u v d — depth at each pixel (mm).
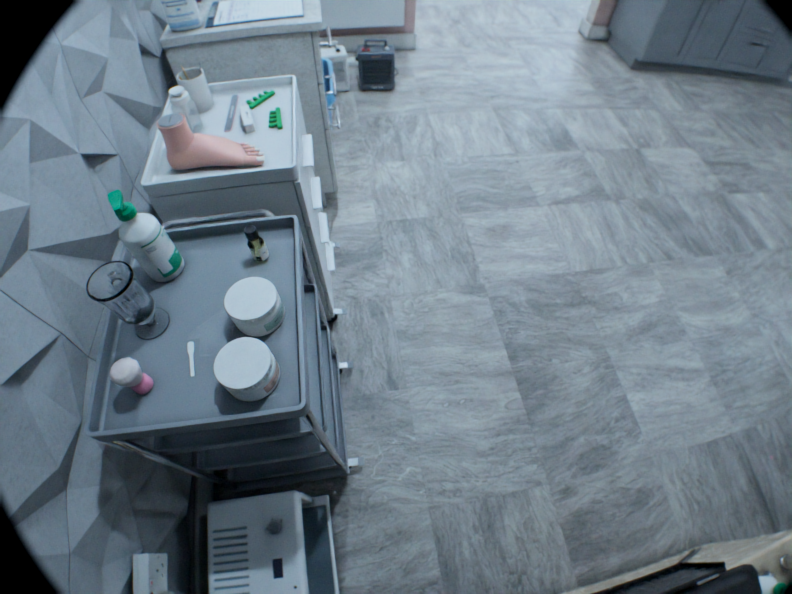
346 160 2105
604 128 2417
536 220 1956
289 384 666
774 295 1814
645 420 1457
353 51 2714
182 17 1113
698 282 1820
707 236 1987
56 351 673
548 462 1363
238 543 967
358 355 1530
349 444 1358
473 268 1780
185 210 938
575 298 1728
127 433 579
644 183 2165
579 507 1289
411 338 1581
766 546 877
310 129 1540
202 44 1180
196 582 1010
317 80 1458
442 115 2366
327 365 1149
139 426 611
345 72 2333
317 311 961
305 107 1456
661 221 2016
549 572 1182
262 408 642
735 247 1963
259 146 976
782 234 2052
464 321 1636
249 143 981
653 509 1291
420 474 1321
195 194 904
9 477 490
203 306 733
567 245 1884
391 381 1484
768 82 3112
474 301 1689
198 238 813
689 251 1920
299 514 1024
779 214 2141
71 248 755
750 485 1337
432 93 2487
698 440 1424
